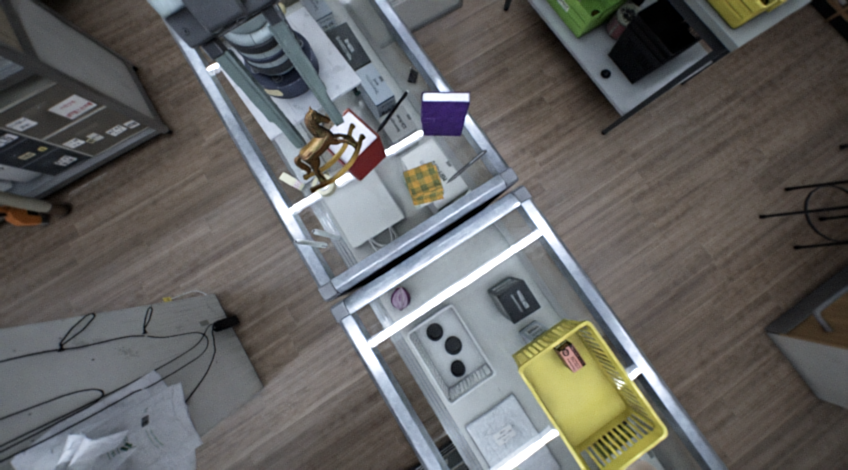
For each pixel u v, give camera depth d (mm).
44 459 660
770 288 1515
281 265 1533
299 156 291
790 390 1439
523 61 1716
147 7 1771
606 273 1527
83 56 1339
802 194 1592
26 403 717
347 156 557
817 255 1541
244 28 501
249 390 1350
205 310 1391
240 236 1556
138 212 1576
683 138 1642
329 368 1454
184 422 973
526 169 1614
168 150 1631
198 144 1636
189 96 1681
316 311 1497
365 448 1399
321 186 317
